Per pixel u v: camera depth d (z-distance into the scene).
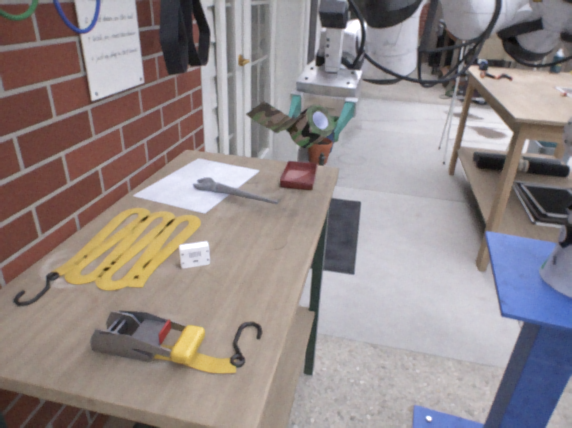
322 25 0.698
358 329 1.880
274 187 1.144
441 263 2.372
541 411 1.050
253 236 0.914
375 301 2.056
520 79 2.812
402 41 0.768
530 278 0.938
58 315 0.675
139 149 1.114
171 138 1.282
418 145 4.217
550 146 3.706
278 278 0.786
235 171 1.229
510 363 1.111
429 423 1.467
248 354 0.620
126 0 0.959
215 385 0.569
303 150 3.756
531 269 0.970
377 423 1.473
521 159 3.118
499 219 2.168
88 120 0.901
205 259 0.807
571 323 0.812
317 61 0.783
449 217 2.870
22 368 0.580
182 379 0.576
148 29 1.079
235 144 2.402
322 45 0.759
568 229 0.876
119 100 0.999
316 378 1.633
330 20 0.680
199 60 1.190
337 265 2.304
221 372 0.585
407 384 1.626
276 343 0.642
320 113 0.657
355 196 3.103
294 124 0.664
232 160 1.308
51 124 0.800
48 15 0.757
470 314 2.000
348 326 1.894
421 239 2.596
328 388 1.594
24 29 0.711
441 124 4.945
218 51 1.519
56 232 0.852
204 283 0.763
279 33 2.900
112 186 1.018
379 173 3.518
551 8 0.863
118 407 0.542
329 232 2.617
